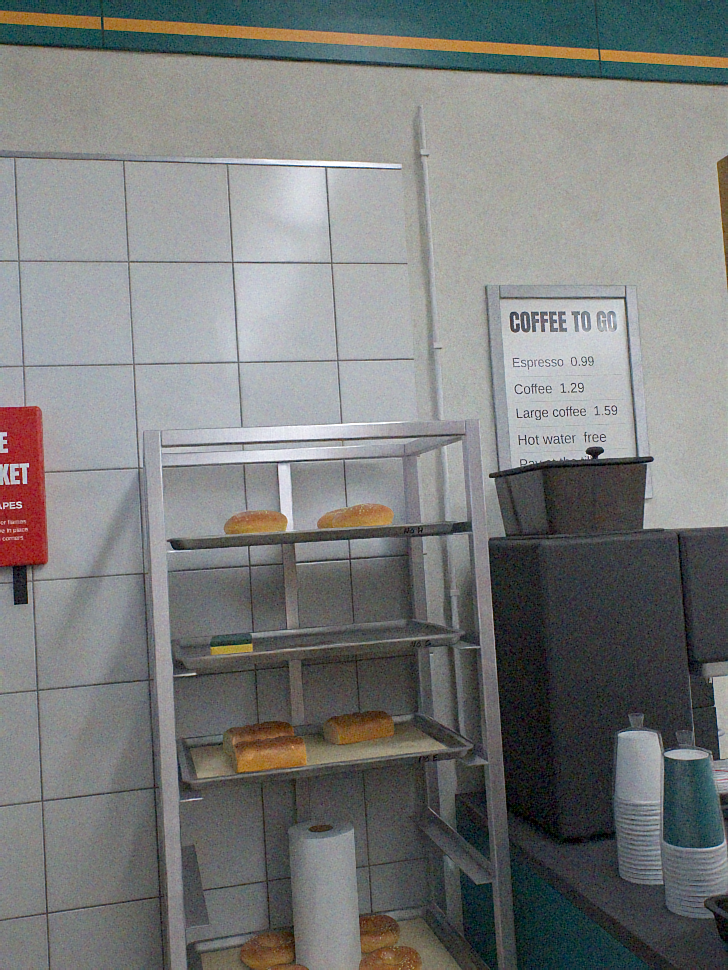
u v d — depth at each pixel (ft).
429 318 6.480
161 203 6.104
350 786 6.129
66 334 5.911
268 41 6.300
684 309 6.942
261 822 5.983
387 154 6.491
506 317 6.597
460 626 6.380
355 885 5.243
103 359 5.953
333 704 6.140
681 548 5.341
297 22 6.356
